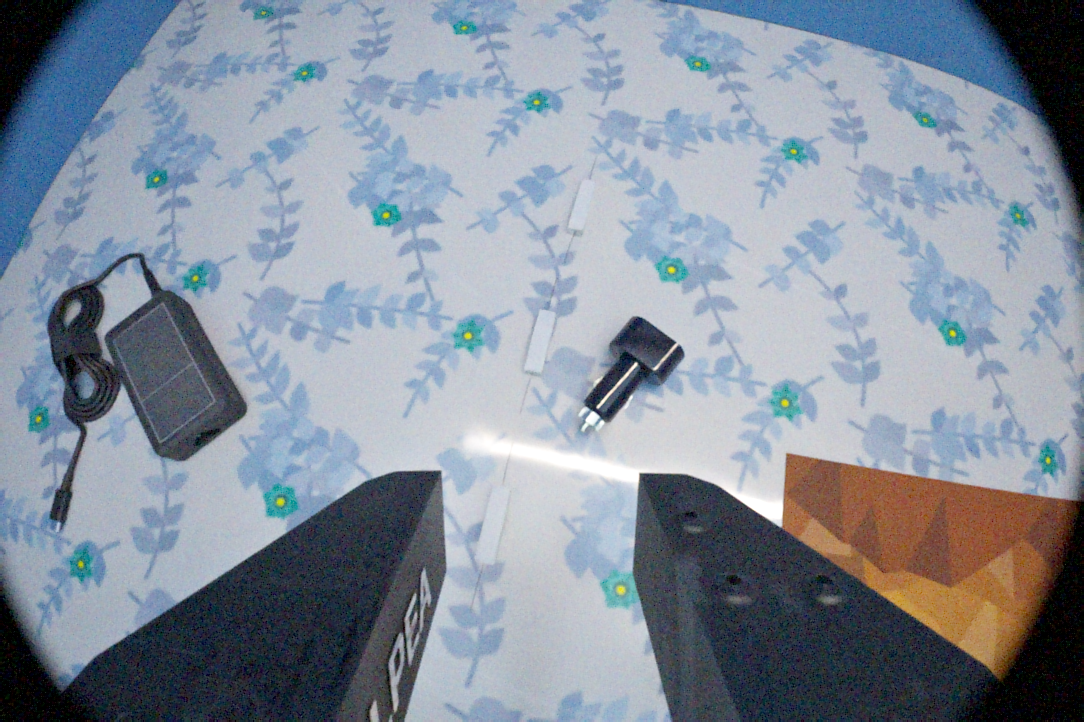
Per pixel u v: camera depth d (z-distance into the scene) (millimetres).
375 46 402
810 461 283
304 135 370
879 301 317
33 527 274
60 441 293
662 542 84
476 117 372
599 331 313
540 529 274
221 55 406
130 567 268
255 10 426
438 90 382
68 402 294
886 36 384
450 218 342
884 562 262
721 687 53
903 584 258
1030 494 270
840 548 266
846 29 391
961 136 367
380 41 404
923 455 283
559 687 248
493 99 378
